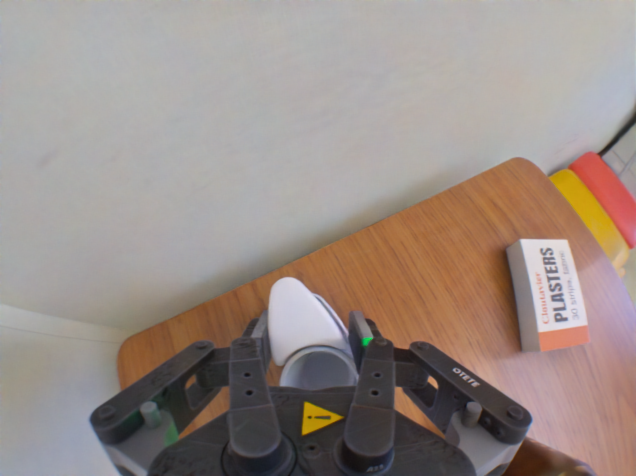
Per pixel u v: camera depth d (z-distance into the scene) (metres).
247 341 0.097
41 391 0.109
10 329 0.105
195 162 0.117
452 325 0.170
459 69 0.128
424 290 0.184
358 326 0.119
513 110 0.196
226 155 0.123
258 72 0.091
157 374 0.068
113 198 0.106
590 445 0.099
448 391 0.070
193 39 0.067
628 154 0.713
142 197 0.117
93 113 0.068
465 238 0.197
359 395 0.061
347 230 0.280
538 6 0.088
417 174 0.234
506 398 0.056
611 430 0.097
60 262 0.116
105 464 0.125
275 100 0.107
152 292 0.207
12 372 0.092
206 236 0.176
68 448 0.104
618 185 0.456
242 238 0.201
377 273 0.196
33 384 0.105
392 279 0.192
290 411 0.061
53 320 0.153
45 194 0.079
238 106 0.102
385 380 0.067
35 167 0.067
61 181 0.080
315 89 0.111
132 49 0.058
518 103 0.187
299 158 0.151
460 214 0.207
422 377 0.090
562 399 0.125
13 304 0.113
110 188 0.101
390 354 0.090
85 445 0.120
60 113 0.059
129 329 0.254
